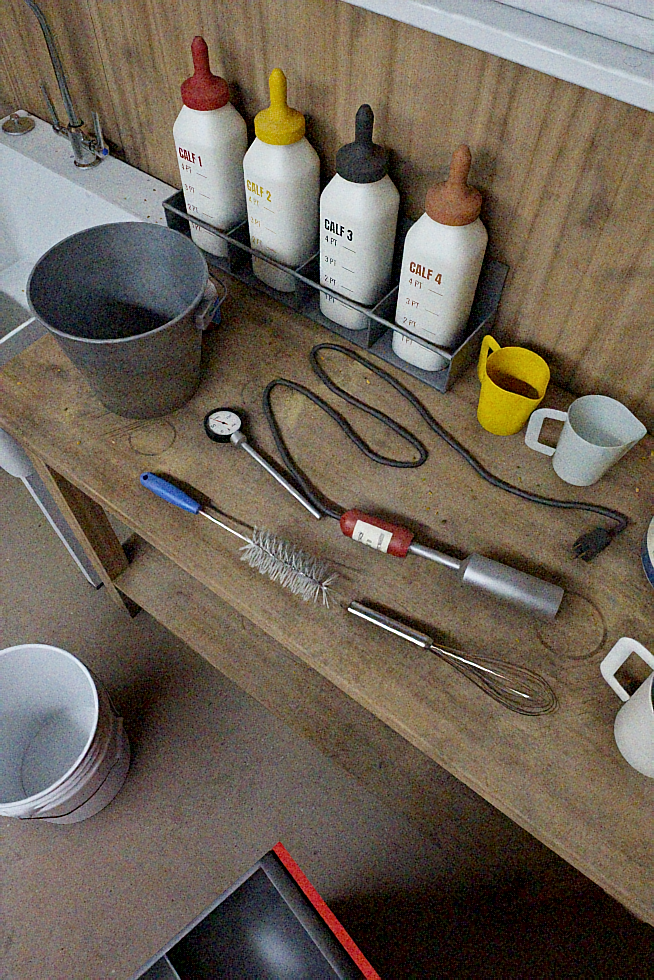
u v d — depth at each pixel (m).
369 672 0.856
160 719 1.664
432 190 0.918
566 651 0.872
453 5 0.807
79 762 1.261
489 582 0.876
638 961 1.408
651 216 0.844
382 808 1.562
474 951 1.415
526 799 0.778
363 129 0.920
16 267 1.719
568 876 1.041
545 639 0.881
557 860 1.312
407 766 1.403
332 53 0.968
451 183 0.891
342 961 0.585
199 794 1.574
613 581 0.926
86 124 1.373
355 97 0.994
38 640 1.768
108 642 1.767
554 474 1.019
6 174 1.543
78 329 1.053
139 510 0.979
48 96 1.359
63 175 1.410
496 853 1.318
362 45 0.931
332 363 1.134
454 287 0.969
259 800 1.568
